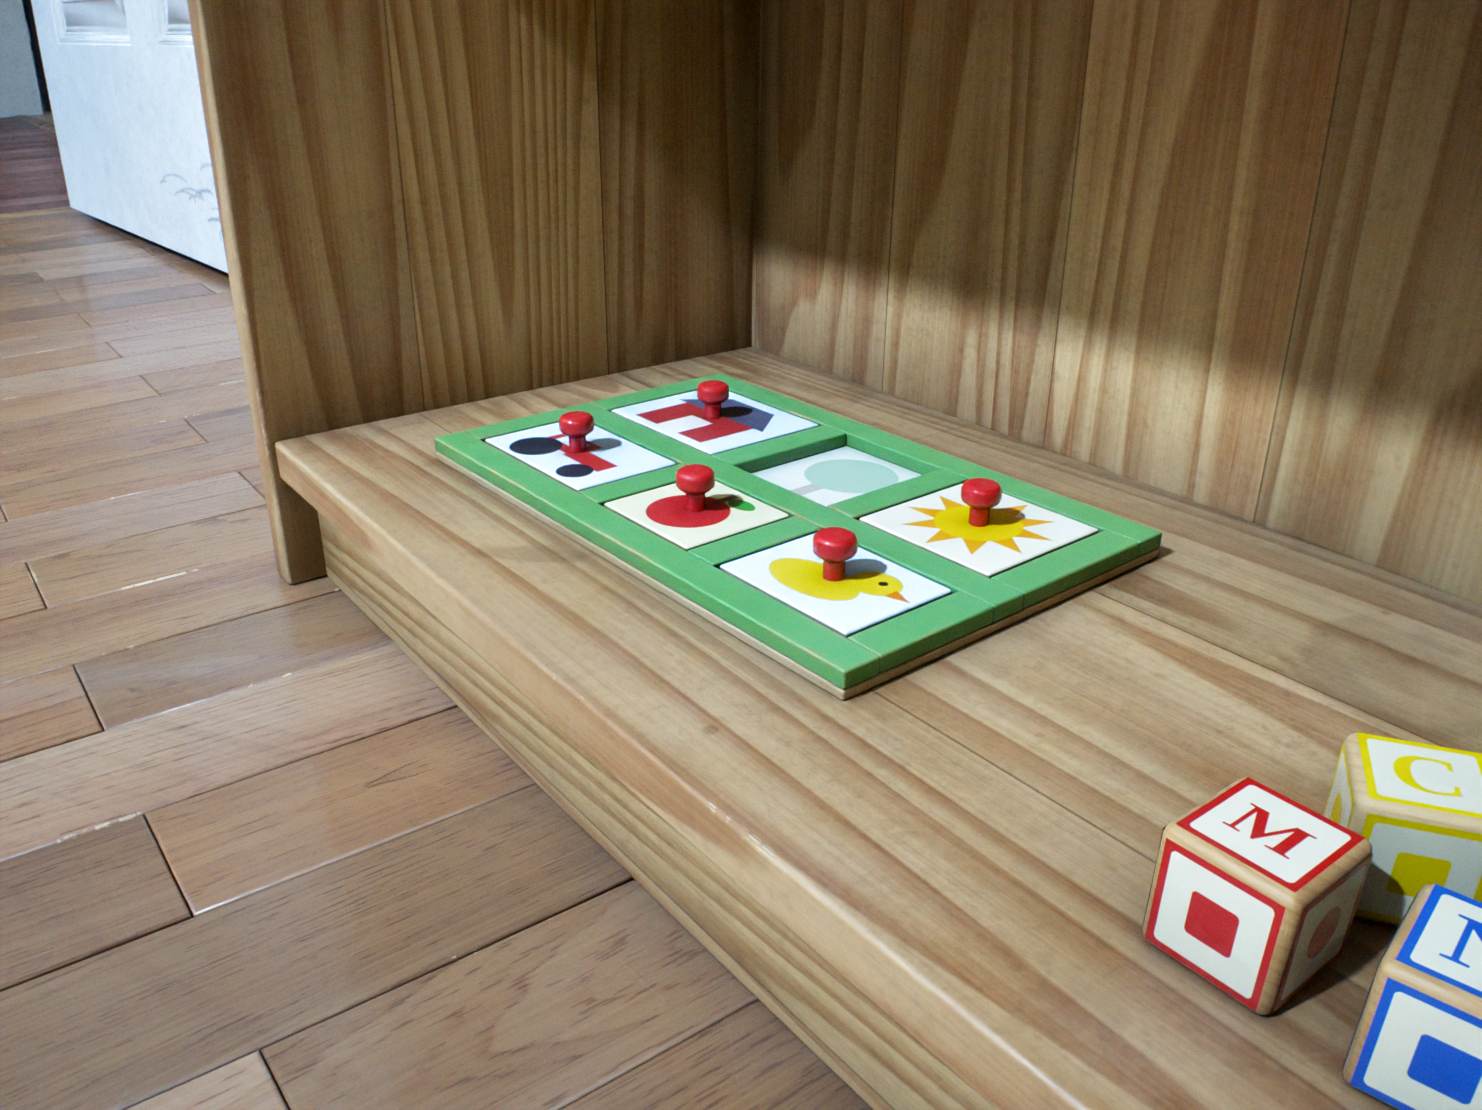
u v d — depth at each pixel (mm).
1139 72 491
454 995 368
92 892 407
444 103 583
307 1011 360
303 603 608
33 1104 326
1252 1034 250
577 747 425
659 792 347
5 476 772
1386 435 447
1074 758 345
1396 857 270
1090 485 540
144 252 1483
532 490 502
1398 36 405
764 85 681
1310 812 265
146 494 742
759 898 316
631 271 683
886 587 420
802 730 358
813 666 379
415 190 590
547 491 501
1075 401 563
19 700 521
